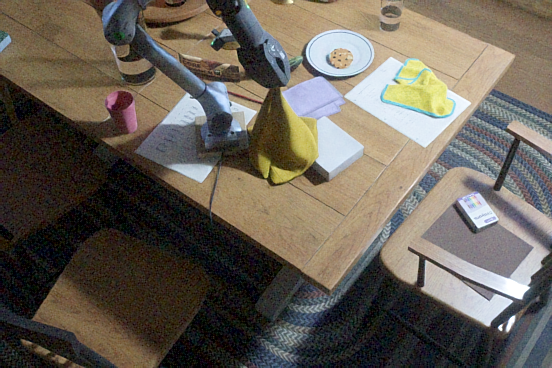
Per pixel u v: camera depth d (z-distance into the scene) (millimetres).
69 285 1843
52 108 1851
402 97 1814
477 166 2627
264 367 2151
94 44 2005
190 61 1878
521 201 1968
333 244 1551
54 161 2117
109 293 1824
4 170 2101
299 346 2192
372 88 1856
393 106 1812
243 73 1909
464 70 1888
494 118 2776
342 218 1594
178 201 2567
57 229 2504
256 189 1655
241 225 1591
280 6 2087
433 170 2619
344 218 1600
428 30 1997
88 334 1753
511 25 3135
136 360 1705
